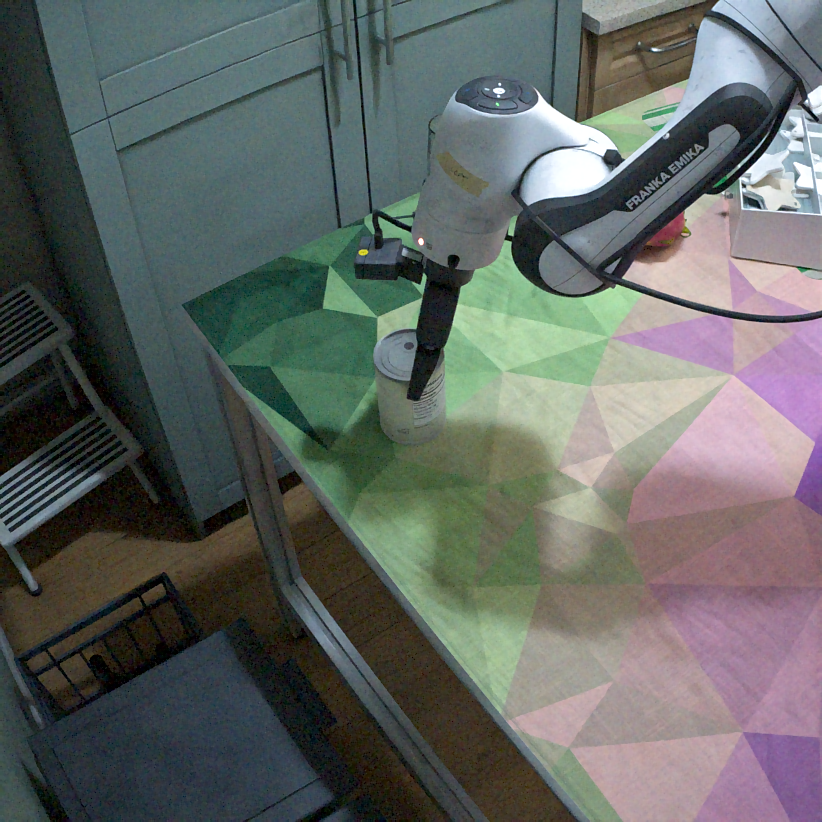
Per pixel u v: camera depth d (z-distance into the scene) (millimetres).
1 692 1610
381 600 2067
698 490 1130
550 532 1103
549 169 874
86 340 2333
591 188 827
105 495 2246
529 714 972
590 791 917
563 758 941
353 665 1749
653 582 1059
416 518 1120
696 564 1070
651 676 991
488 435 1188
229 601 2072
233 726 1362
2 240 2065
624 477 1145
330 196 1725
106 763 1324
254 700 1387
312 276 1363
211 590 2089
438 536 1104
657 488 1134
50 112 1383
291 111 1553
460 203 916
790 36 734
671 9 1837
